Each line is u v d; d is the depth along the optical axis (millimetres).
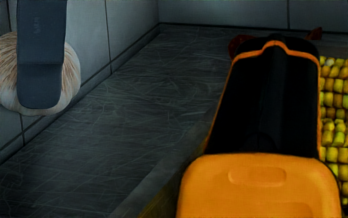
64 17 417
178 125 566
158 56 709
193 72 663
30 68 439
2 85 472
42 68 439
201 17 781
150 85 645
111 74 680
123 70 684
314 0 721
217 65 672
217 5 769
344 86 495
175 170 417
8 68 472
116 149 539
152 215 389
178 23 794
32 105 454
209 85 631
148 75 667
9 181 510
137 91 635
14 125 572
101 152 537
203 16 779
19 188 500
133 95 628
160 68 680
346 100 492
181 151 437
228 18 767
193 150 437
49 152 545
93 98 631
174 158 430
